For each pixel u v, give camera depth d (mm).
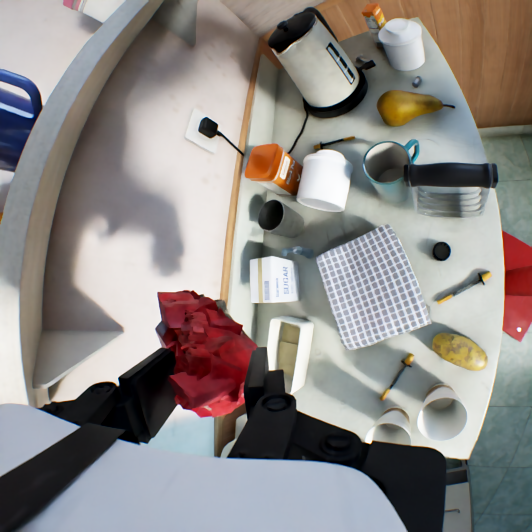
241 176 509
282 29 318
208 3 413
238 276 480
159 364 84
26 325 96
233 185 505
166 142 371
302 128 523
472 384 221
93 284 270
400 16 409
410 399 280
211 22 431
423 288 311
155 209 359
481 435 574
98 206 279
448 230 296
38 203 101
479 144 264
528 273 452
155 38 317
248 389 62
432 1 311
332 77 374
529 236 640
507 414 523
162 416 75
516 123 611
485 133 785
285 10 483
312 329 419
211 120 416
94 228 274
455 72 538
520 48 280
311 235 467
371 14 312
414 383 284
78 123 171
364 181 408
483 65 443
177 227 395
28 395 73
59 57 182
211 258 457
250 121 531
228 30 485
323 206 420
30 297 113
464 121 281
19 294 80
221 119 480
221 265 478
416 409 268
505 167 740
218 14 448
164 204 373
